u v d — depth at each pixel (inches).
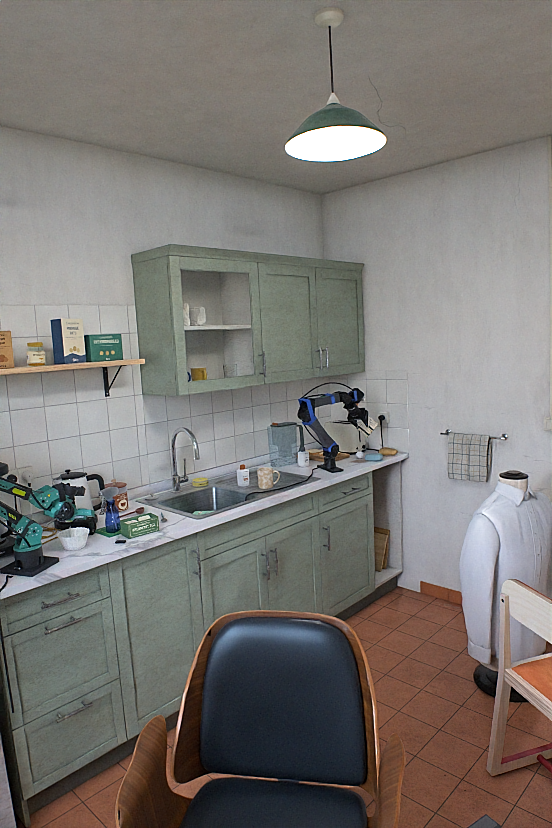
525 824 71.46
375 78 80.61
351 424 140.21
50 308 96.80
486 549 92.50
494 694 98.61
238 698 58.37
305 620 58.62
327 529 116.84
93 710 81.51
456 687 102.17
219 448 126.14
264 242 133.31
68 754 78.83
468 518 130.05
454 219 123.20
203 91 82.11
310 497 114.49
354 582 127.72
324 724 56.56
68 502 81.25
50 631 74.20
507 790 77.44
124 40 66.52
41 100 81.23
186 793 80.57
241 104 87.56
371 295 140.73
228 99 85.43
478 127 102.14
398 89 84.67
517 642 95.88
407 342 135.40
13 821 70.58
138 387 110.34
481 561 92.87
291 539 111.39
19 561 77.06
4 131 89.60
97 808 78.24
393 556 144.52
